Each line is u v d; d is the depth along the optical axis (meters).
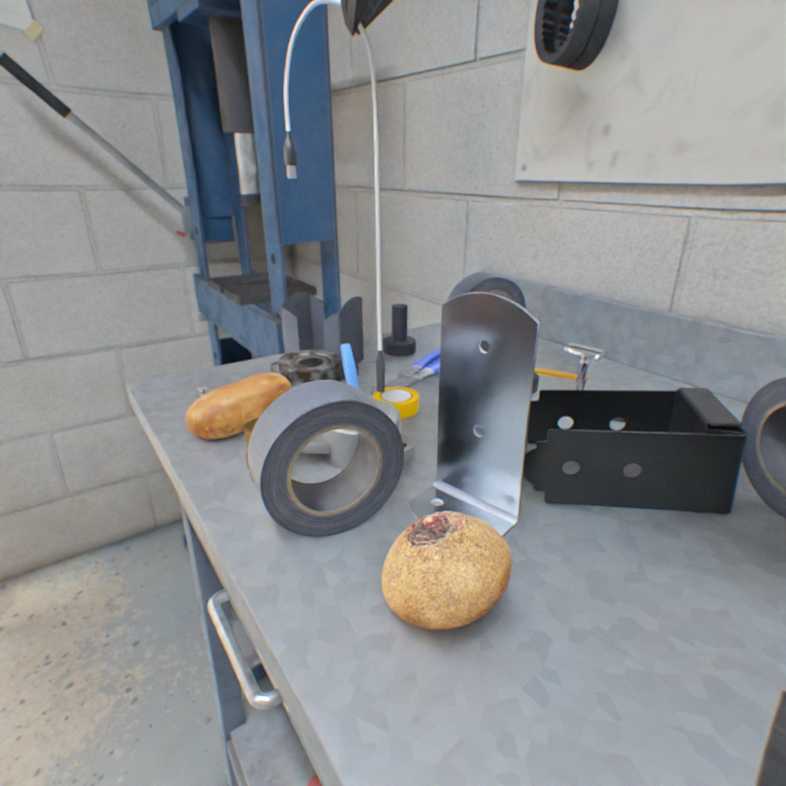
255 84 0.951
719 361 0.723
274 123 0.950
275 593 0.404
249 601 0.398
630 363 0.834
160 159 1.555
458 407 0.482
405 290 1.337
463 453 0.494
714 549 0.446
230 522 0.484
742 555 0.440
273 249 1.051
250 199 1.246
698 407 0.485
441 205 1.150
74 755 1.218
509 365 0.432
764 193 0.659
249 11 0.906
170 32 1.283
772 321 0.679
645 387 0.757
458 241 1.129
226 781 1.150
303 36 0.931
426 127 1.138
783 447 0.506
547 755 0.296
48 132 1.406
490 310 0.429
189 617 1.547
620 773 0.289
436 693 0.328
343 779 0.285
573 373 0.799
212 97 1.426
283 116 0.955
